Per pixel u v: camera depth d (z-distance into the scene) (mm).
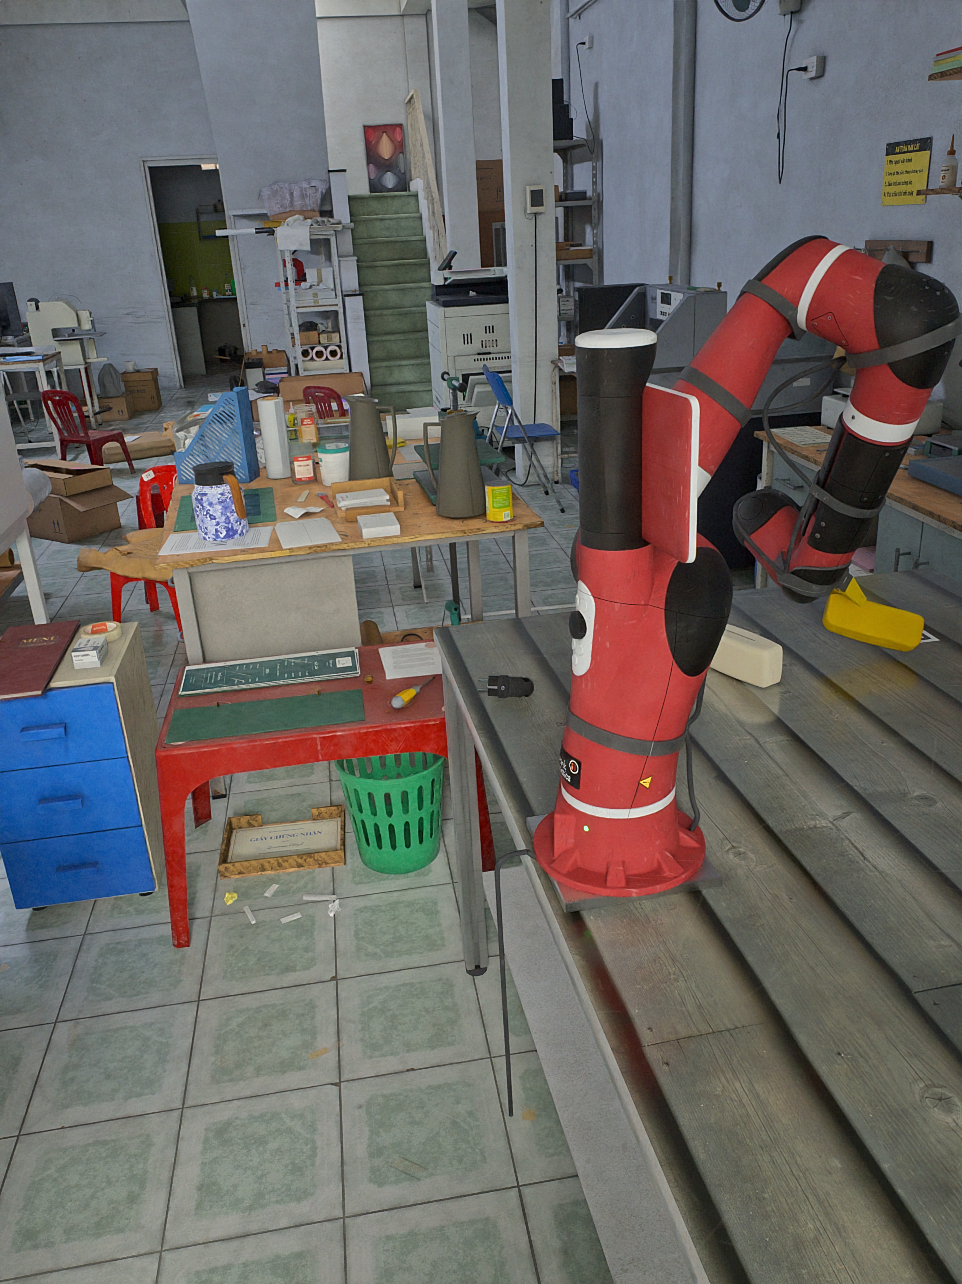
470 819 2135
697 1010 1022
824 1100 913
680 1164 860
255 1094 2007
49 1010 2259
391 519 2925
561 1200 1757
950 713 1578
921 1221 802
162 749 2287
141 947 2441
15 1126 1969
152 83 10341
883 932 1117
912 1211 810
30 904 2542
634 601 1106
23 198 10532
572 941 1129
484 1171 1818
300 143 9454
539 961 1966
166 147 10563
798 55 4422
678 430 975
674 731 1144
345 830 2866
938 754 1465
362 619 4402
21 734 2350
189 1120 1958
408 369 9375
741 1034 990
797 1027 995
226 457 3544
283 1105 1978
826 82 4213
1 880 2731
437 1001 2218
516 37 5533
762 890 1195
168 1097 2012
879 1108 902
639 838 1186
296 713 2419
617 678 1128
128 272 10930
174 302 12472
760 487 4107
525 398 6248
